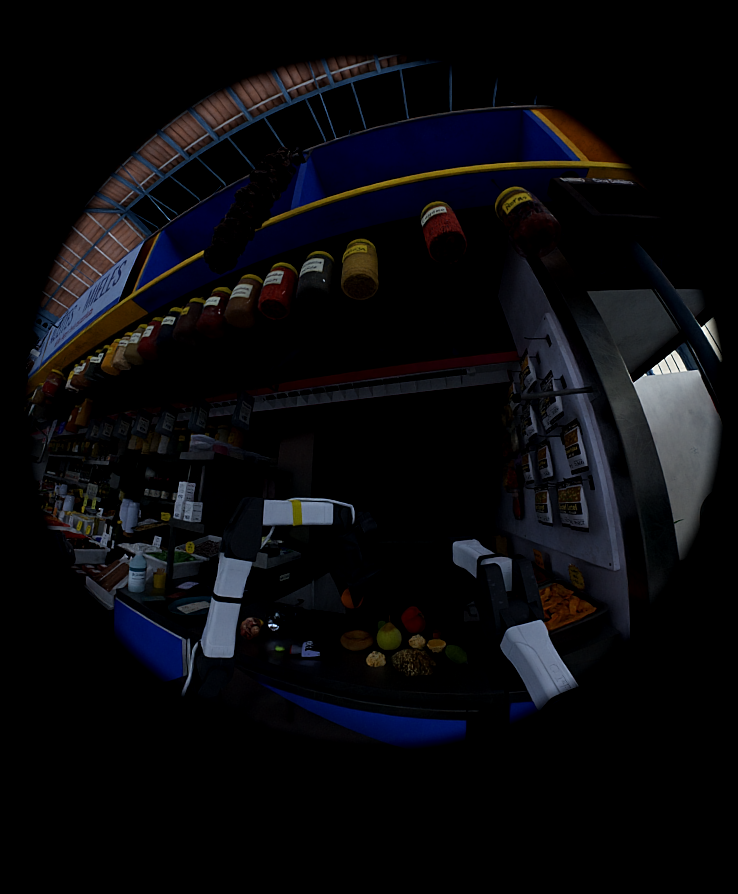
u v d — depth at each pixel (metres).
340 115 4.841
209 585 0.953
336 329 1.453
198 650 0.317
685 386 2.778
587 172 0.604
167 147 4.401
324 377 1.335
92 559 0.954
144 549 1.155
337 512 0.585
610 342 0.544
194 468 2.399
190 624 0.573
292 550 1.349
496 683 0.368
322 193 1.166
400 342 1.298
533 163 0.636
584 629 0.397
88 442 2.384
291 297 0.907
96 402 2.151
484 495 2.285
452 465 3.481
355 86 4.033
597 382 0.535
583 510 0.504
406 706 0.385
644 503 0.389
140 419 1.501
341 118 4.939
